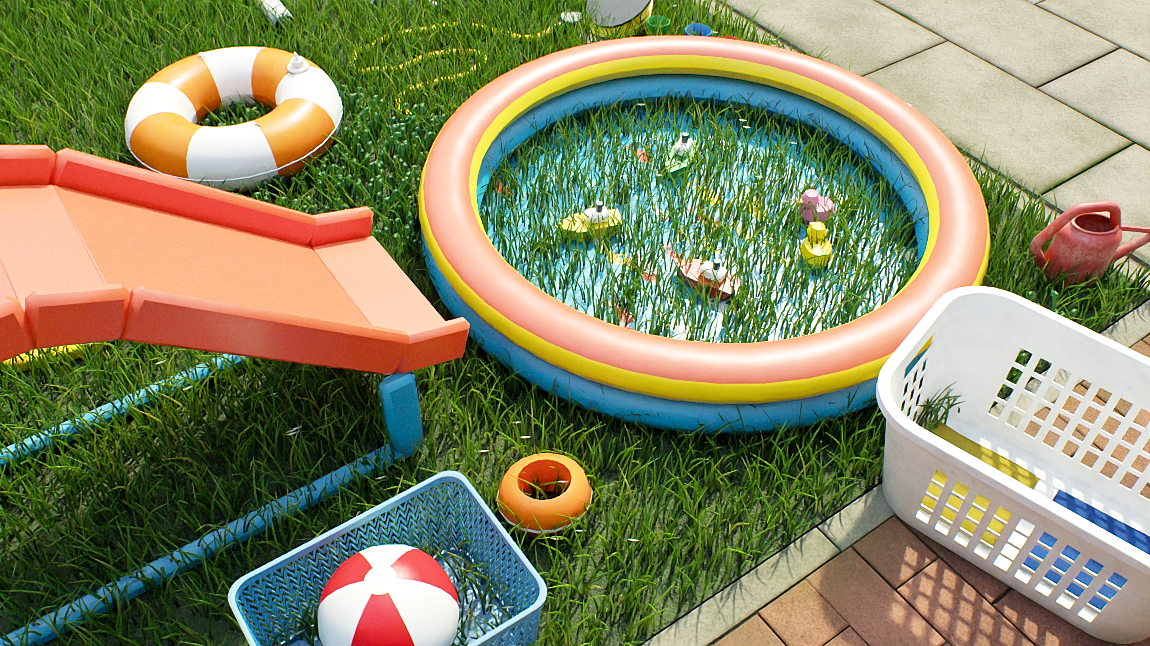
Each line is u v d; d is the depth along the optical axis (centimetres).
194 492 159.3
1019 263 211.4
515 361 180.0
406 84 244.2
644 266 204.6
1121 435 161.8
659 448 174.5
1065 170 235.9
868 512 165.9
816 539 162.0
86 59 261.6
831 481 164.8
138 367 185.9
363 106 243.0
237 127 216.4
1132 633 144.7
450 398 181.9
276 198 213.0
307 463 166.8
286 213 170.2
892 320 174.3
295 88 228.5
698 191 217.2
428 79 249.8
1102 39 281.5
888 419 147.1
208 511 159.4
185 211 157.4
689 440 175.9
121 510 163.3
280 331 137.3
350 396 177.3
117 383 177.6
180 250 146.5
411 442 169.1
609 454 173.4
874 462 168.5
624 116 247.7
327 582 143.8
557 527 156.9
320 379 173.3
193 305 126.2
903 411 165.9
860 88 228.4
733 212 215.1
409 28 264.8
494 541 143.3
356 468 163.1
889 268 202.5
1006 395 185.1
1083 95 260.0
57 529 156.5
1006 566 158.3
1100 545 131.9
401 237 207.0
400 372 158.4
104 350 187.8
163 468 169.0
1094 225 204.8
